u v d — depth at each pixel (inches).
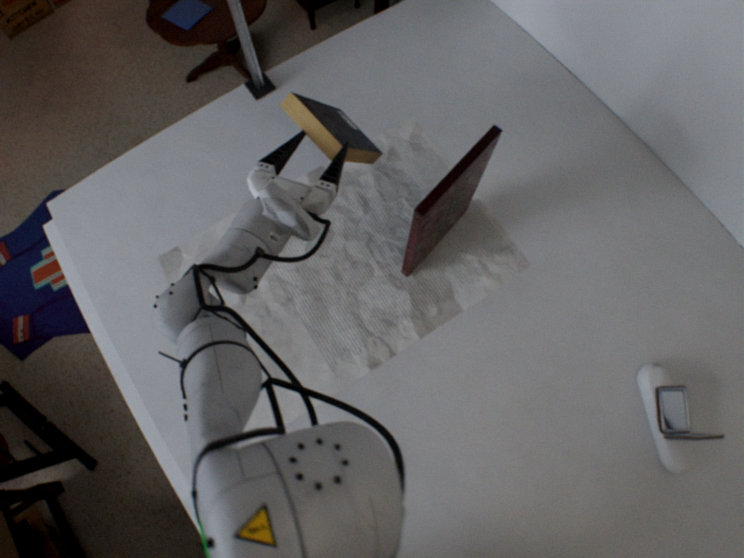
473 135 41.43
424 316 35.90
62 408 63.63
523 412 33.58
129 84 83.05
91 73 84.12
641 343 35.32
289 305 36.07
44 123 80.26
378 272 37.03
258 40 86.51
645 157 41.04
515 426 33.25
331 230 38.18
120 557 57.24
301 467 8.77
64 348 66.57
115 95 82.21
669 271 37.35
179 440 32.63
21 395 63.46
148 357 34.58
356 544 8.41
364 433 9.89
